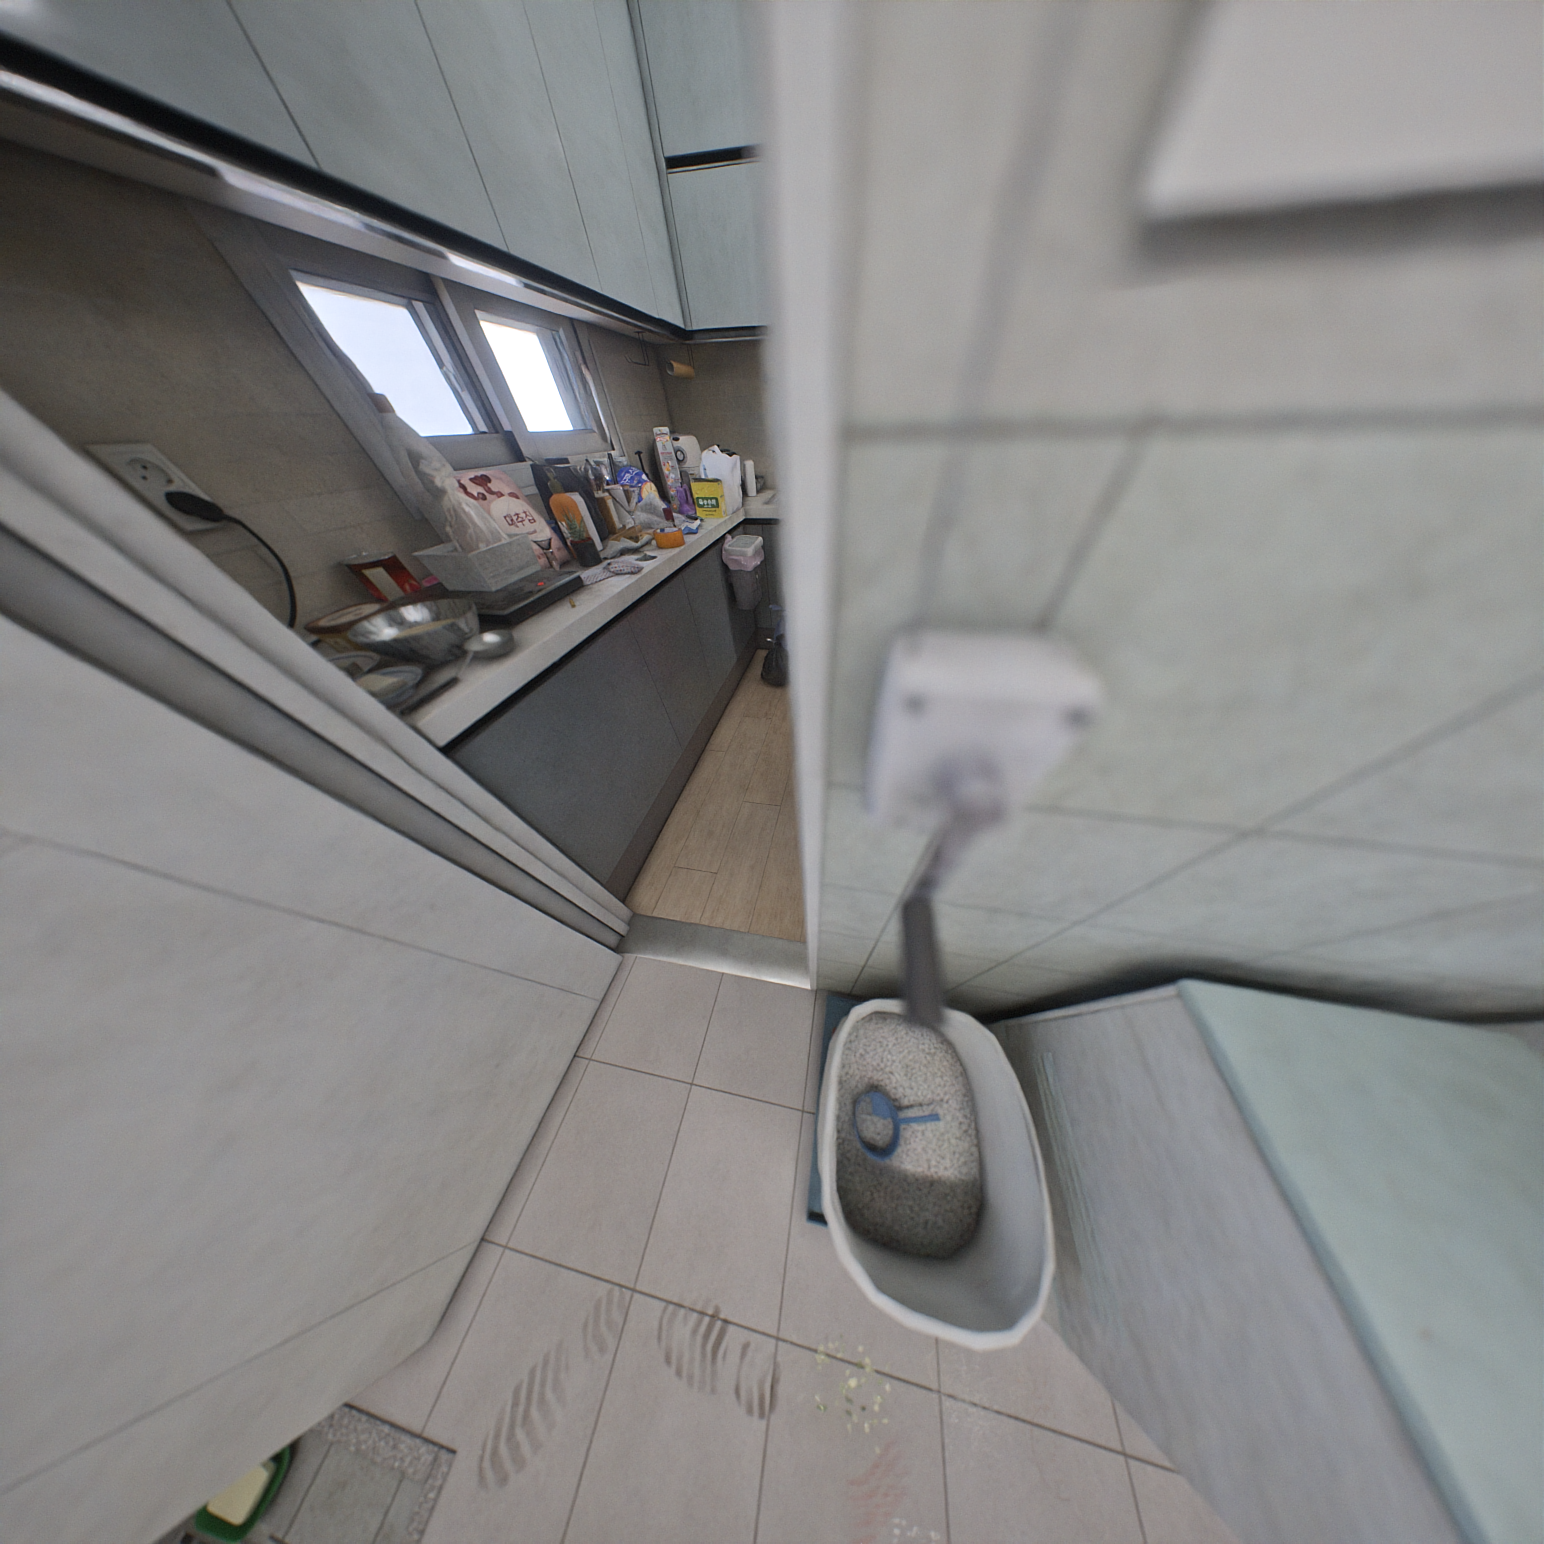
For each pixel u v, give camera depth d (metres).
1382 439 0.098
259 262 0.672
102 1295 0.315
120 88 0.406
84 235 0.525
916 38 0.070
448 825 0.580
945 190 0.081
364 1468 0.548
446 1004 0.572
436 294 0.983
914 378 0.104
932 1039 0.748
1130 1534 0.503
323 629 0.638
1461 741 0.158
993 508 0.124
